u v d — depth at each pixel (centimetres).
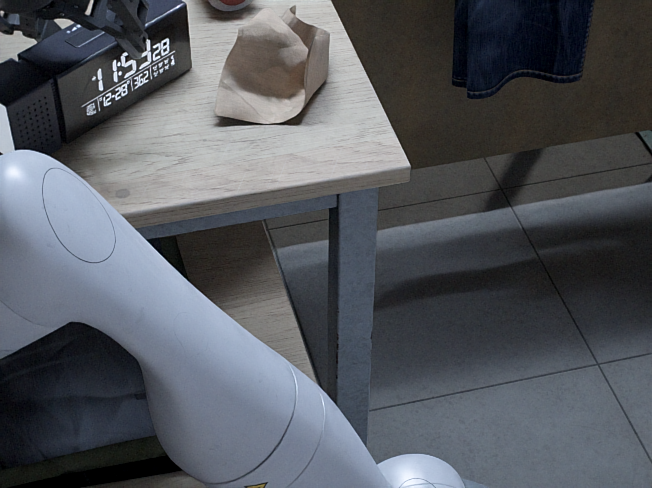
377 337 189.2
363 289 114.1
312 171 102.2
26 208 61.6
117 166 102.5
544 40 166.6
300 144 104.7
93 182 101.1
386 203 210.9
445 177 215.7
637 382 183.1
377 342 188.5
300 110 106.1
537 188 213.8
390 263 200.6
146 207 99.0
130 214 98.6
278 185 100.9
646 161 219.0
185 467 76.4
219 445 73.8
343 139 105.2
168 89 110.0
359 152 104.0
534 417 178.4
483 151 199.7
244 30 105.6
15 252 61.3
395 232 205.8
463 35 165.9
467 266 200.2
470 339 189.0
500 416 178.5
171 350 68.8
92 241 64.5
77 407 140.1
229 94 106.7
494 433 176.4
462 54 167.9
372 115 107.5
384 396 181.0
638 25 190.4
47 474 140.1
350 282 113.1
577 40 165.7
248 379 73.7
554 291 196.3
